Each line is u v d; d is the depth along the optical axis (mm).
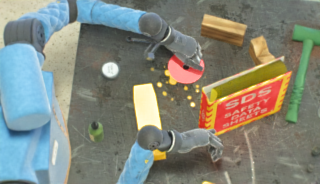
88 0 2936
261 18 3088
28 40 2619
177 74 3005
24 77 2341
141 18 2823
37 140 2531
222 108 2719
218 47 3048
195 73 3007
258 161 2898
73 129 2939
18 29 2629
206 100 2661
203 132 2617
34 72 2364
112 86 2995
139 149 2549
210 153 2908
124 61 3029
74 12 2931
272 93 2779
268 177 2878
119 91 2989
